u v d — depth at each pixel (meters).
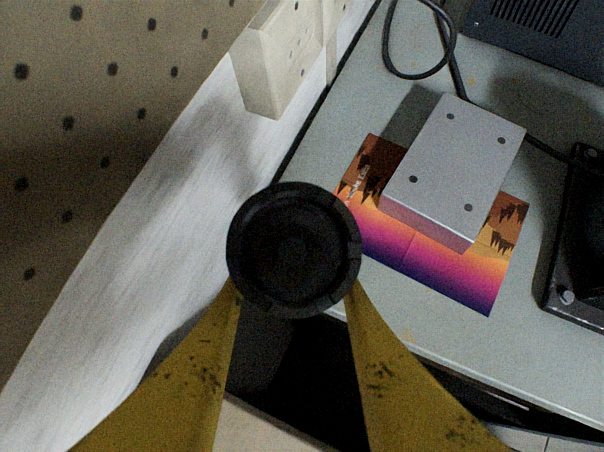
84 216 0.146
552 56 0.408
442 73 0.434
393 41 0.460
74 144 0.128
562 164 0.376
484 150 0.347
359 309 0.111
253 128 0.320
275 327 0.747
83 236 0.149
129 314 0.249
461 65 0.437
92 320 0.214
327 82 0.451
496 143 0.349
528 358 0.305
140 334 0.272
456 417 0.074
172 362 0.089
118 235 0.210
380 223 0.364
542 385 0.295
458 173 0.339
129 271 0.232
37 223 0.125
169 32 0.150
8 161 0.106
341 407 1.015
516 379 0.299
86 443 0.066
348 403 1.018
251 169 0.349
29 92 0.104
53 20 0.102
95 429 0.069
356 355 0.105
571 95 0.410
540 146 0.354
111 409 0.269
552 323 0.314
